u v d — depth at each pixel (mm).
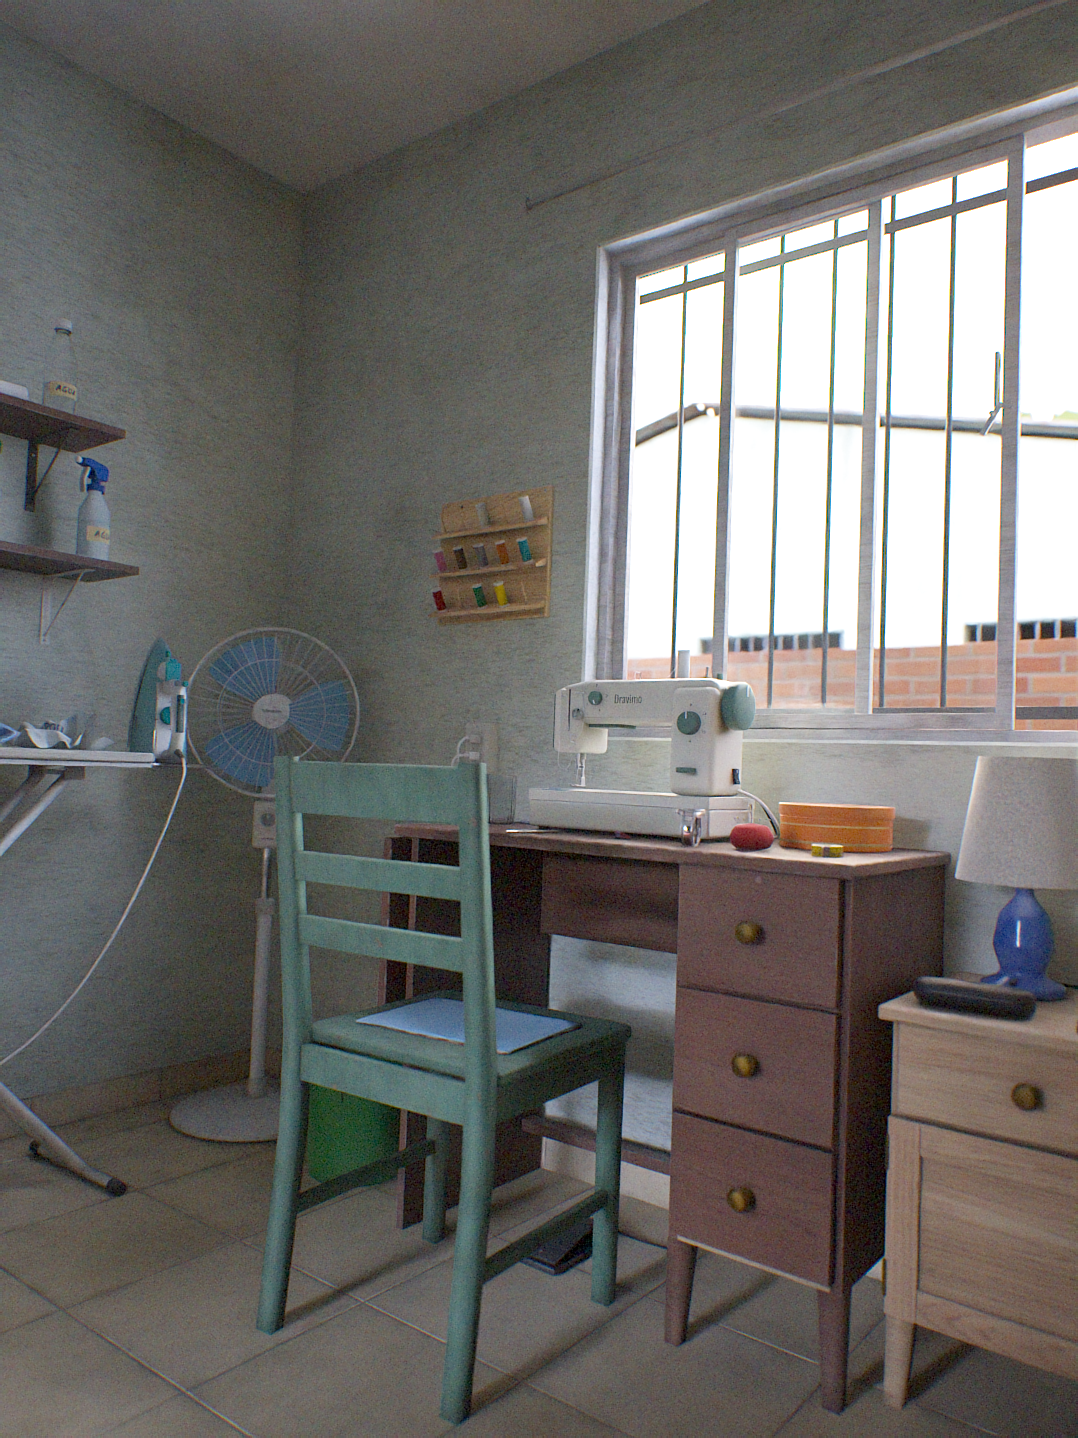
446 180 2662
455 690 2551
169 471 2683
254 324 2885
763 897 1537
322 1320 1646
